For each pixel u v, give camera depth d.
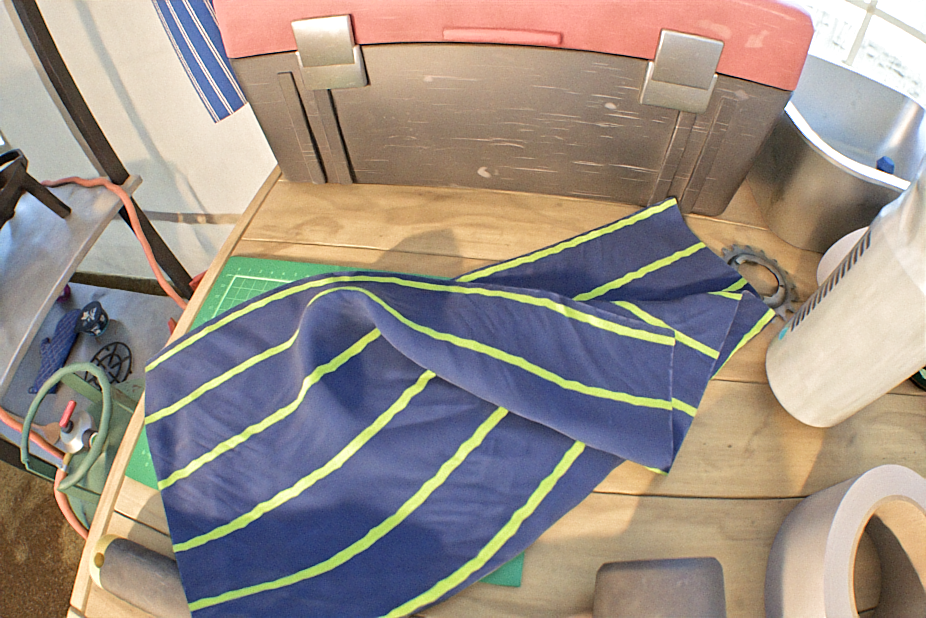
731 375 0.234
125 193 0.660
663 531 0.187
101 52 0.588
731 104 0.223
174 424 0.221
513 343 0.235
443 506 0.196
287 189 0.346
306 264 0.290
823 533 0.139
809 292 0.268
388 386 0.233
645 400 0.222
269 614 0.142
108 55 0.595
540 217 0.314
